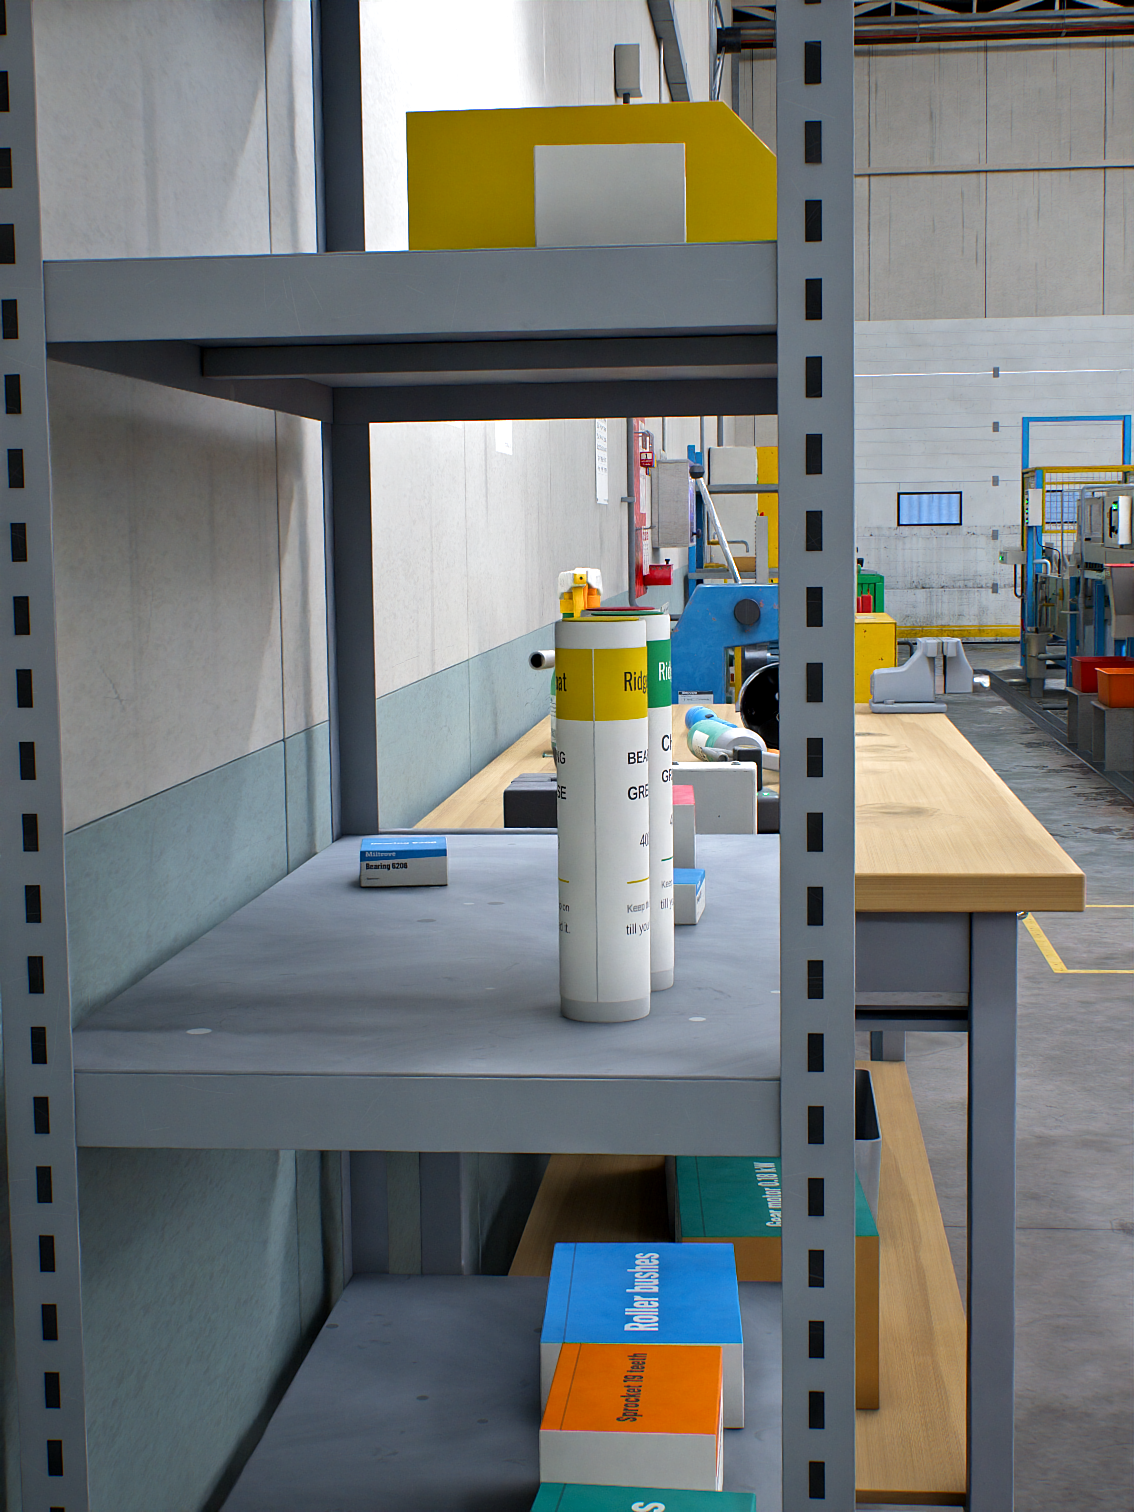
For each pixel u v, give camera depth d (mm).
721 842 1959
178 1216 1570
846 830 1103
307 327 1106
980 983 2124
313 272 1103
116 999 1334
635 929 1253
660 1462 1470
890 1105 3707
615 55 5841
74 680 1343
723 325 1086
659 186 1145
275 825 1877
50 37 1304
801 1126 1121
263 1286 1826
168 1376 1542
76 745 1346
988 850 2208
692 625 4392
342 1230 2052
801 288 1078
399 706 2494
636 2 6796
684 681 4405
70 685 1335
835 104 1067
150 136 1511
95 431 1387
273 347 1544
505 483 3473
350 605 2026
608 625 1229
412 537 2587
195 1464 1612
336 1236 2127
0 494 1129
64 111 1329
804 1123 1121
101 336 1117
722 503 13532
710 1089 1126
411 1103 1143
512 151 1306
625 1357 1602
